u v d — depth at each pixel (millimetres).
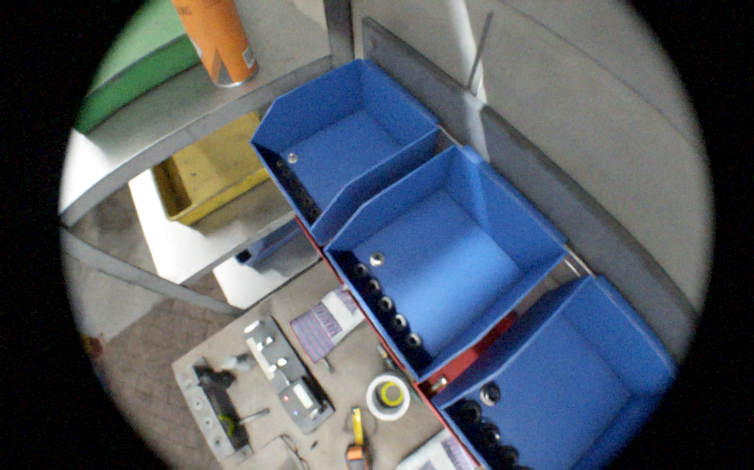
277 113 333
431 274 317
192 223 592
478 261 324
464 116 279
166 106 340
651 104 149
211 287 1684
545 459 239
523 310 397
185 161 664
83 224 1837
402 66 313
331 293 751
